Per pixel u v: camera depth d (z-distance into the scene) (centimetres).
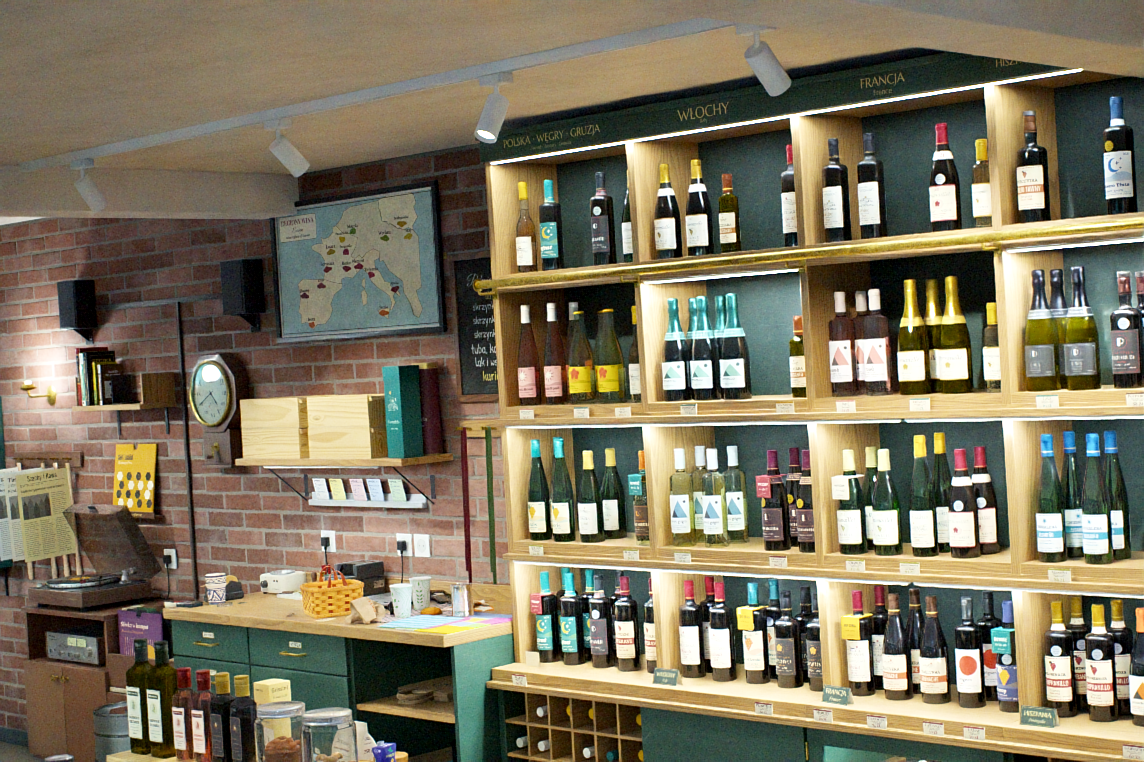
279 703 403.6
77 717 786.7
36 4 369.3
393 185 697.1
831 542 532.2
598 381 590.4
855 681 528.3
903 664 518.8
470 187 668.6
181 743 423.8
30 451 888.7
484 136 478.9
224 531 783.5
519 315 622.0
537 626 616.1
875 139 546.9
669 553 569.5
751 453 585.2
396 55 458.7
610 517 604.4
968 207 526.5
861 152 549.3
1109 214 467.3
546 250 605.3
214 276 778.7
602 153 609.4
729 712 538.6
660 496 575.0
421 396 676.5
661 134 560.1
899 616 521.1
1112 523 481.6
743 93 535.0
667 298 580.4
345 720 387.1
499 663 614.9
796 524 552.3
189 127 571.3
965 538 501.6
